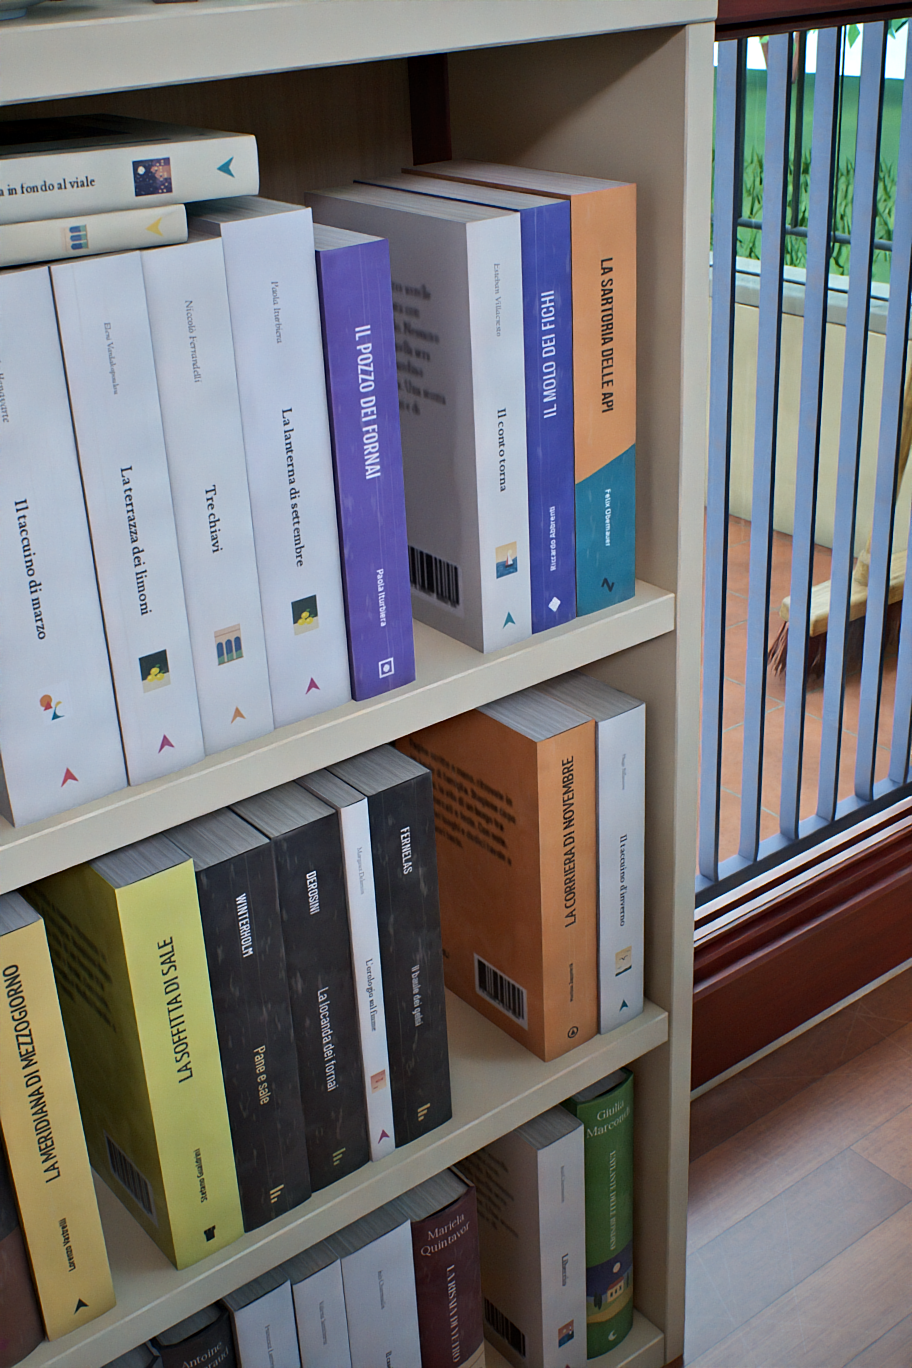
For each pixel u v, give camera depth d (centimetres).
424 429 77.1
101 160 59.6
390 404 70.3
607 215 74.6
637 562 86.1
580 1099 97.6
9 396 59.6
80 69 55.9
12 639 63.0
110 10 60.2
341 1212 84.2
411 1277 91.2
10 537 61.5
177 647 67.6
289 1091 80.4
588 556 81.1
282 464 68.2
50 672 64.4
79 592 64.1
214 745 70.7
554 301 74.3
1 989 68.0
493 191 76.2
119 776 68.1
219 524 67.2
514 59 81.8
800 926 133.4
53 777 66.1
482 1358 99.1
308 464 69.0
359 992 81.2
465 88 85.6
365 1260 88.2
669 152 75.3
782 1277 115.6
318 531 70.5
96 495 63.1
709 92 74.2
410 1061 85.2
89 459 62.4
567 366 76.2
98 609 65.0
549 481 77.8
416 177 80.9
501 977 93.7
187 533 66.4
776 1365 108.8
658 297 78.8
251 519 68.2
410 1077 85.6
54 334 60.0
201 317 63.5
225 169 62.9
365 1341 90.5
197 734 69.8
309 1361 88.0
